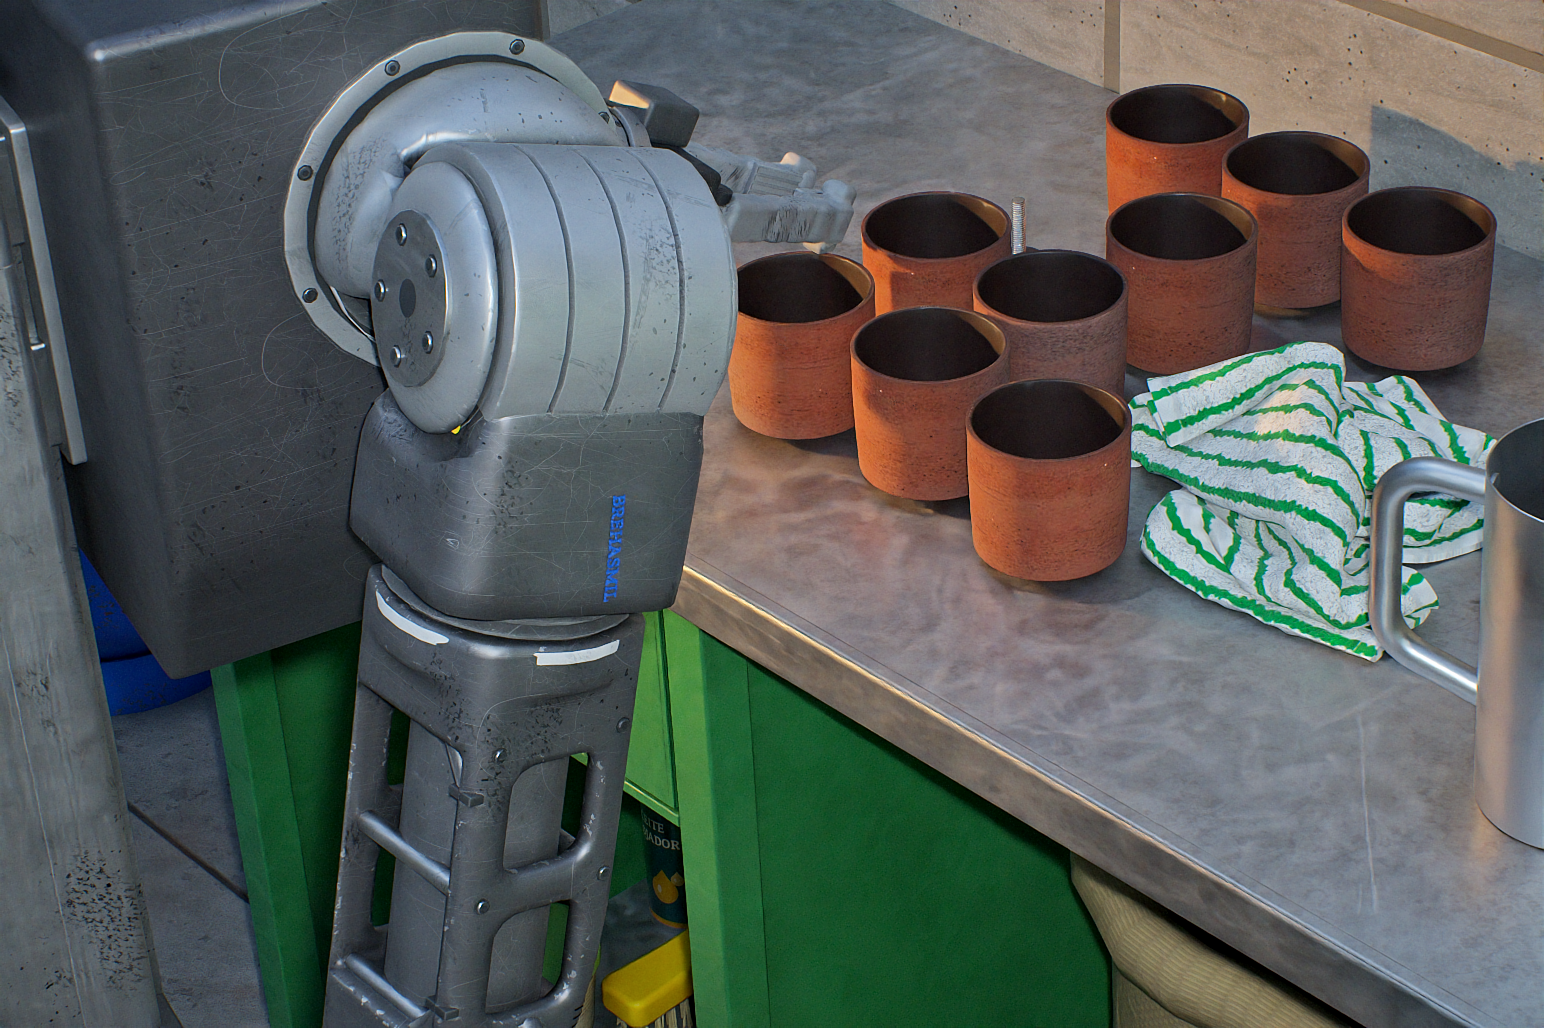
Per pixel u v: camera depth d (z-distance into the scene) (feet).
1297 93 6.694
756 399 5.907
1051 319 6.030
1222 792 5.053
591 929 3.867
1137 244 6.155
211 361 3.776
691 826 6.147
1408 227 6.138
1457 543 5.559
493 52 3.762
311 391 3.857
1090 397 5.580
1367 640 5.314
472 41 3.742
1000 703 5.272
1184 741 5.165
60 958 4.381
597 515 3.587
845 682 5.414
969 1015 6.960
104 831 4.322
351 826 3.870
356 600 4.125
